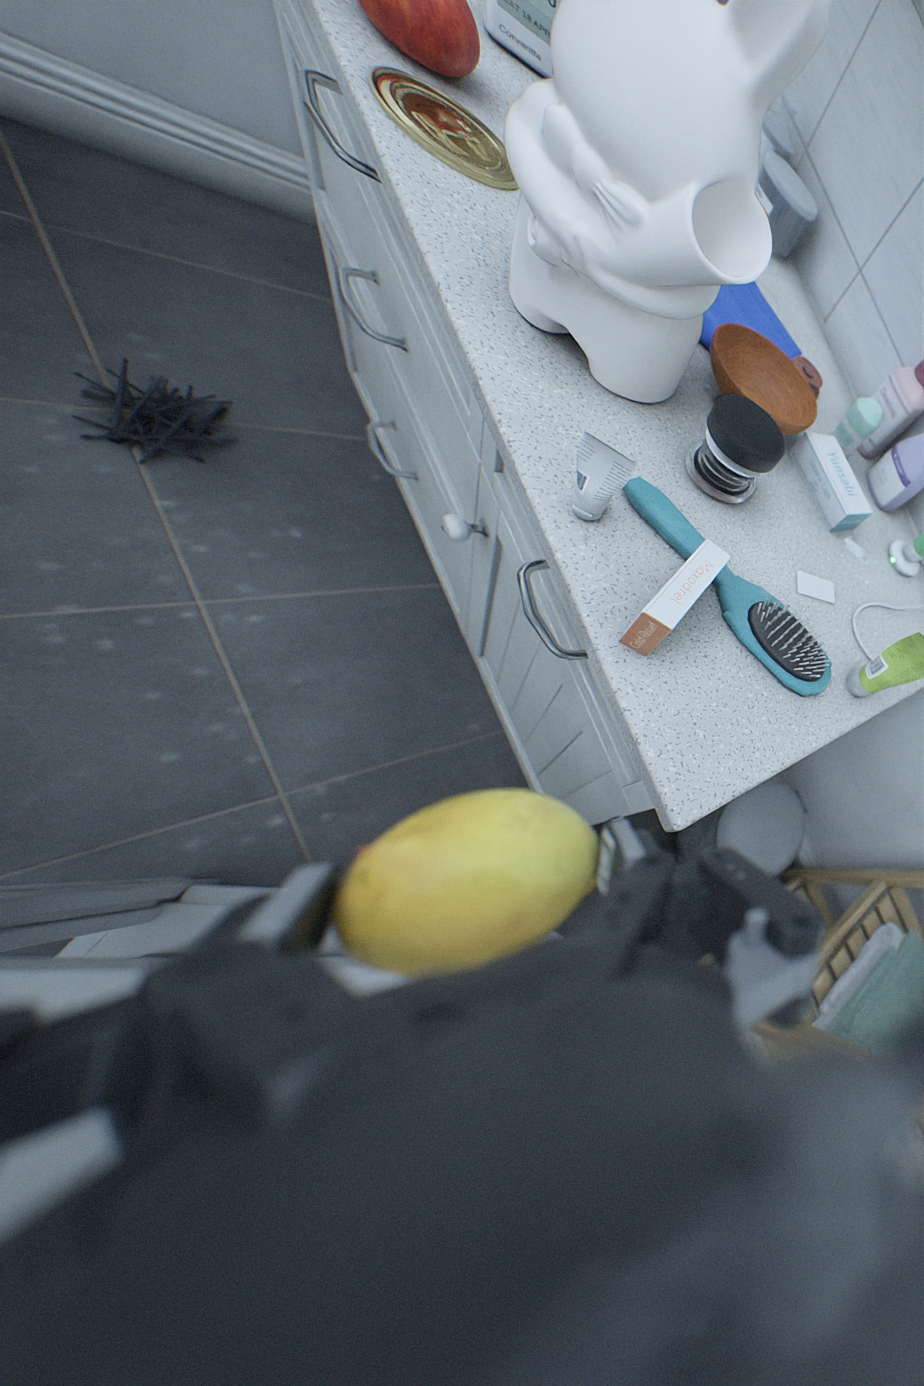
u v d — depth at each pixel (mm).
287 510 706
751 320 515
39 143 647
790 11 207
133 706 555
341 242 539
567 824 137
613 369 327
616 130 223
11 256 598
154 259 691
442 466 538
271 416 728
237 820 582
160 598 595
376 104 288
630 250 257
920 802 808
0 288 584
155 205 711
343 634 706
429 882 106
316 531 722
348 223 515
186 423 649
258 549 671
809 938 105
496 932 115
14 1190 131
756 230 284
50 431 576
